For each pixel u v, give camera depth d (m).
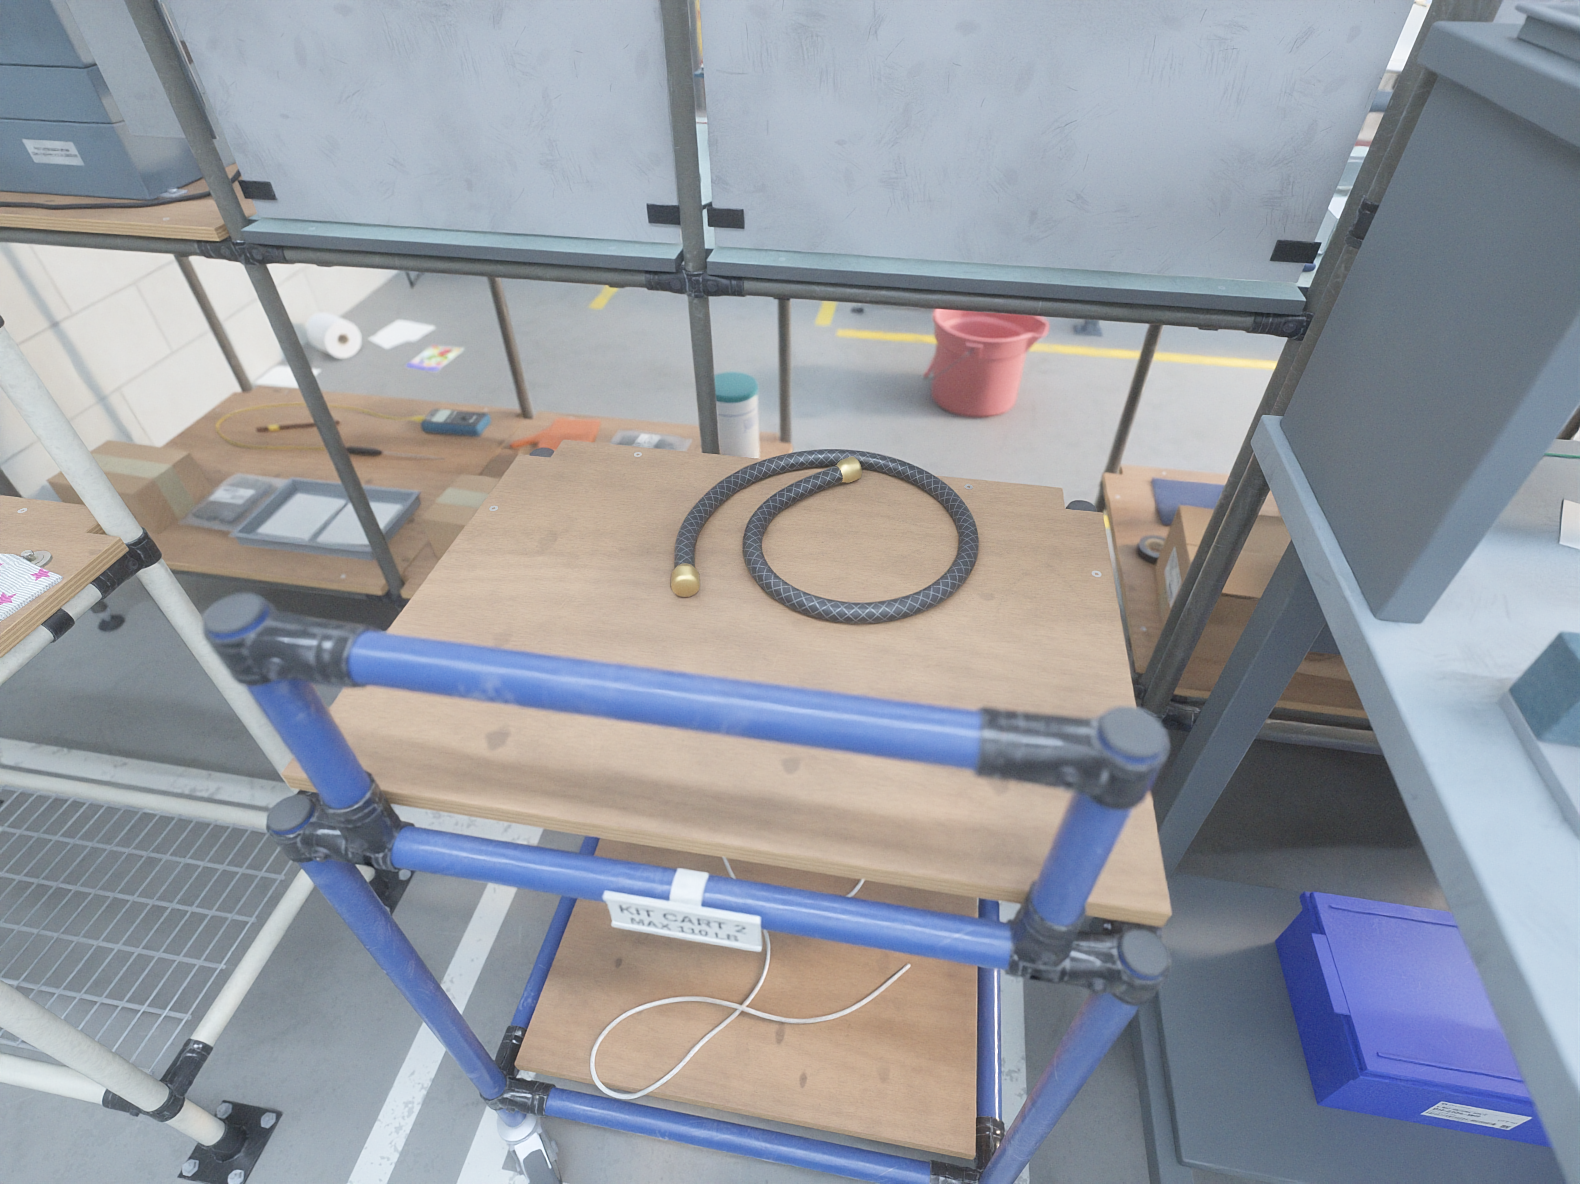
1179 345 2.800
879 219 0.993
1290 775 1.529
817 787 0.561
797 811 0.547
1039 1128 0.687
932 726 0.377
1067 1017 1.218
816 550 0.745
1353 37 0.804
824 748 0.390
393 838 0.553
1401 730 0.499
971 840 0.531
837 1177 1.074
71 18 1.053
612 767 0.573
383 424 1.983
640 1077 0.933
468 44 0.941
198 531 1.681
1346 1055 0.901
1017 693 0.622
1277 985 1.058
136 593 1.897
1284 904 1.138
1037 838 0.532
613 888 0.533
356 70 0.981
